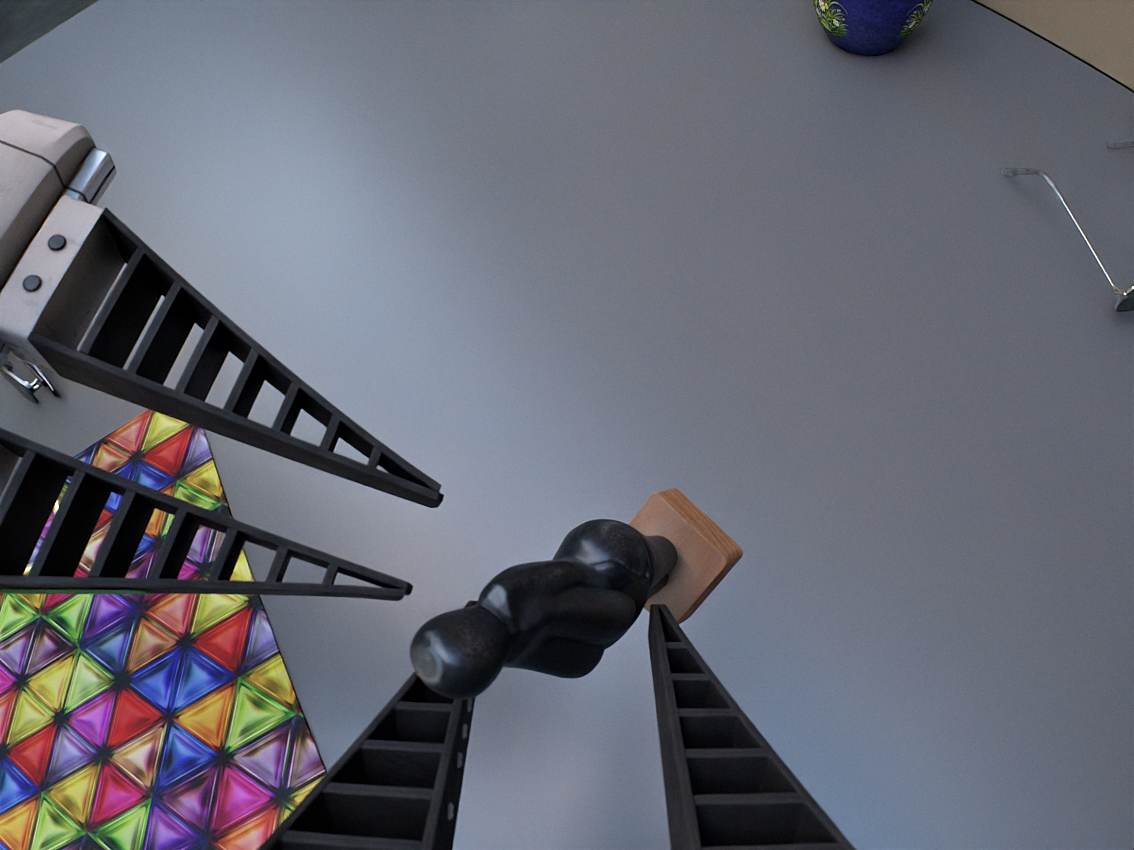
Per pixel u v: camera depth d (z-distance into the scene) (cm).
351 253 52.1
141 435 47.4
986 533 35.2
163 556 15.6
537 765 33.8
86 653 40.3
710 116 52.8
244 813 34.5
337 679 37.4
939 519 36.0
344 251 52.4
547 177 52.4
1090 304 40.2
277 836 12.1
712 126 52.2
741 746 15.3
